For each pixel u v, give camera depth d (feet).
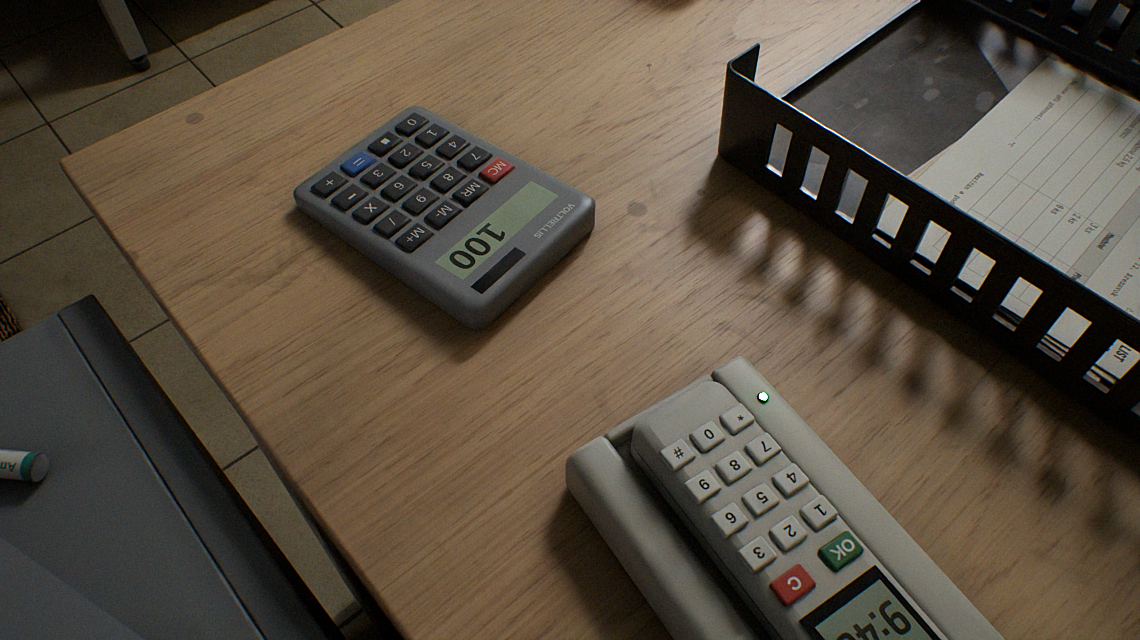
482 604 1.154
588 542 1.206
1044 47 1.854
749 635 1.035
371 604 2.368
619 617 1.145
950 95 1.757
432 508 1.236
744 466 1.106
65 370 1.529
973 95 1.758
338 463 1.277
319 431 1.309
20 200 4.990
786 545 1.043
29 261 4.715
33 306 4.532
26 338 1.570
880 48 1.848
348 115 1.735
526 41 1.880
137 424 1.464
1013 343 1.365
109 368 1.531
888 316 1.440
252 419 1.321
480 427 1.314
